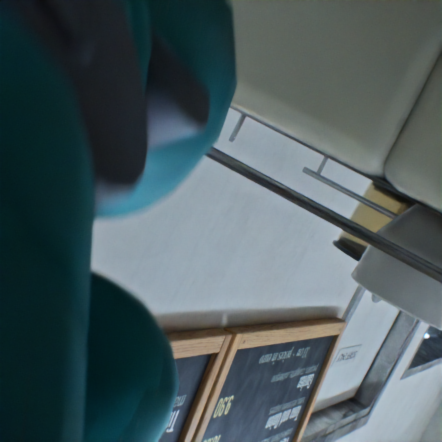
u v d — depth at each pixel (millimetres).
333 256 1990
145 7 62
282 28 633
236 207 1404
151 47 64
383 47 609
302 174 1582
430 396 4839
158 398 106
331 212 643
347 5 619
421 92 605
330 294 2120
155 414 106
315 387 2255
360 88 613
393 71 606
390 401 3712
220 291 1515
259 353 1779
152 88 65
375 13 612
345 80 616
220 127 84
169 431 1514
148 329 106
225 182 1325
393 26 608
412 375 3893
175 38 70
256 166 1394
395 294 651
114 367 101
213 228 1367
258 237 1546
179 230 1271
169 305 1364
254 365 1779
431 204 606
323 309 2131
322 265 1951
